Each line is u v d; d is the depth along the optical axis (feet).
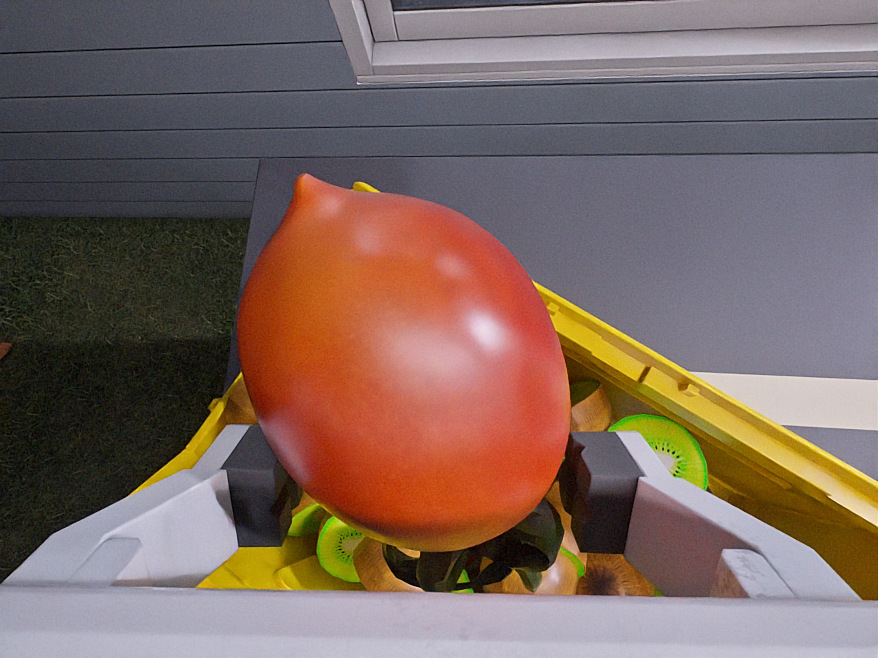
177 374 4.104
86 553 0.201
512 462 0.215
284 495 0.293
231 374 1.322
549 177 1.367
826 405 1.151
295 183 0.223
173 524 0.240
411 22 2.320
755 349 1.199
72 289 4.407
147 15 2.197
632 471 0.268
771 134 2.803
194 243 4.393
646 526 0.263
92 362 4.211
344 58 2.393
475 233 0.230
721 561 0.205
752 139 2.858
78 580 0.188
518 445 0.214
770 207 1.281
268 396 0.212
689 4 2.144
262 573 0.836
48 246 4.545
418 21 2.312
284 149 3.234
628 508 0.272
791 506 0.912
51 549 0.203
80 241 4.522
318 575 0.932
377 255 0.199
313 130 3.004
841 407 1.147
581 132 2.880
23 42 2.402
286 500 0.292
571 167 1.368
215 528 0.264
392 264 0.198
